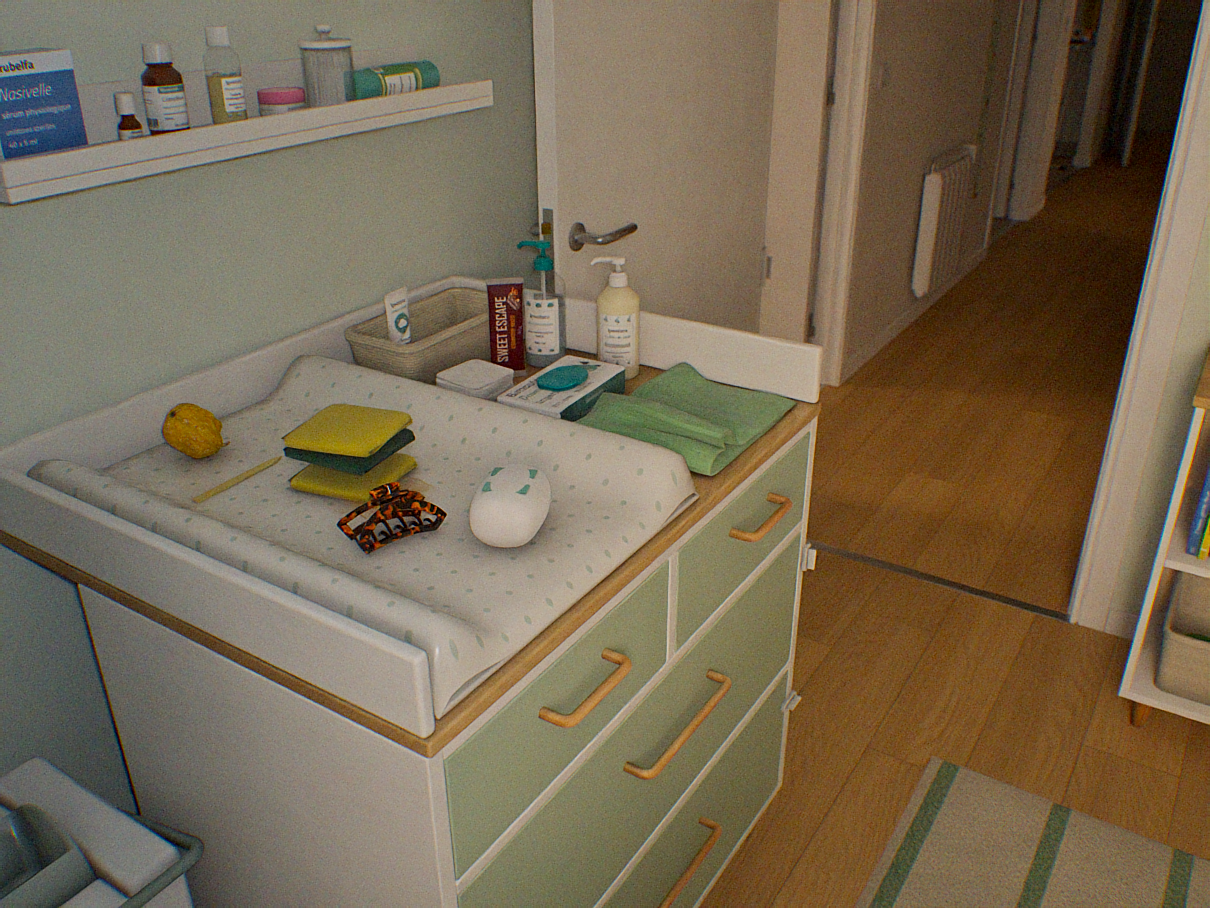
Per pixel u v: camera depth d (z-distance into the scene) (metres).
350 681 0.947
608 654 1.166
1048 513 3.075
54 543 1.179
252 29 1.442
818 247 3.916
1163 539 2.015
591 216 1.908
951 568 2.810
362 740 0.974
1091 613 2.542
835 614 2.622
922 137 4.158
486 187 1.953
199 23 1.371
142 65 1.318
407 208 1.789
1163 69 9.118
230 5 1.404
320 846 1.101
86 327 1.340
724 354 1.635
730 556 1.433
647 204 2.081
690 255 2.304
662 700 1.352
